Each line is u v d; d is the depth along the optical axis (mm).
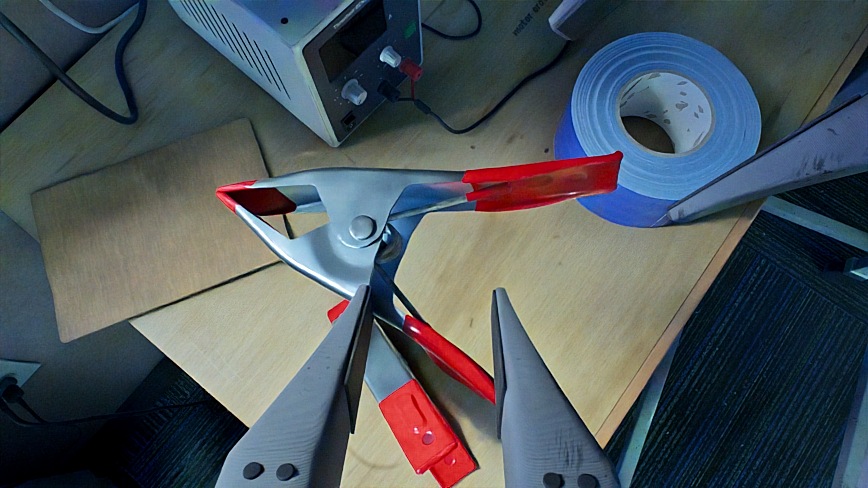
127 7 565
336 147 509
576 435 140
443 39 539
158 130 517
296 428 143
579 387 448
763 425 1145
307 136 513
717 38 533
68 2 512
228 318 468
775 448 1132
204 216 489
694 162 423
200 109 523
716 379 1171
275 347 461
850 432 955
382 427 442
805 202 1274
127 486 1135
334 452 147
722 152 425
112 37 546
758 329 1198
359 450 438
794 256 1240
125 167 504
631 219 466
